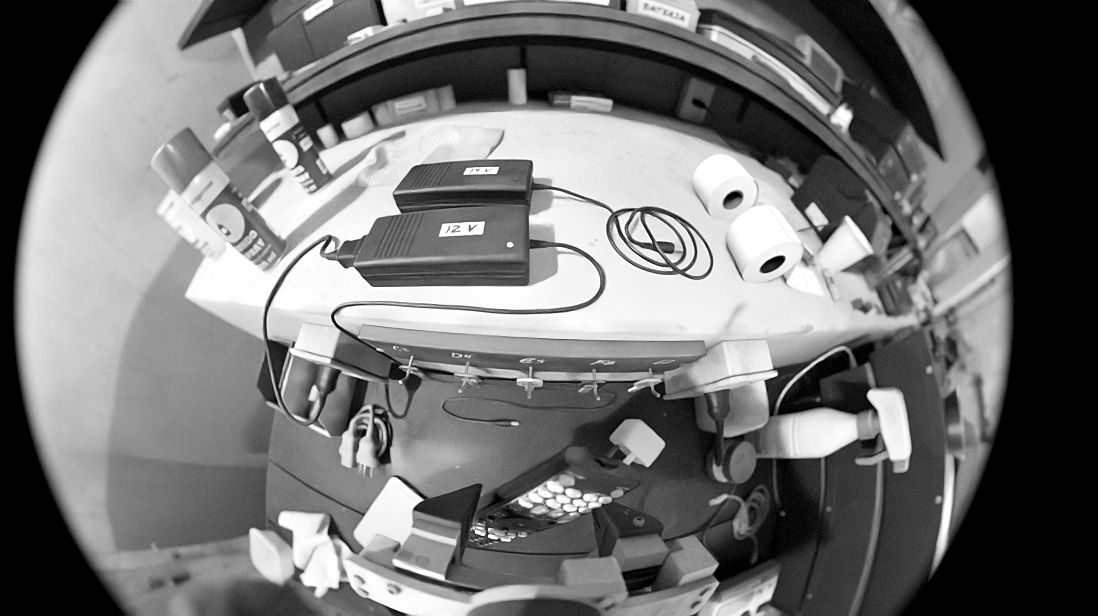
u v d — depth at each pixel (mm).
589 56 324
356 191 252
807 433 117
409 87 404
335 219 226
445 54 325
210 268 241
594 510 108
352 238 204
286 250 211
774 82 105
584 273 166
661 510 203
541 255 176
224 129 177
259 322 260
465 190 176
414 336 168
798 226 200
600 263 170
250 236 155
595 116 340
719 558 134
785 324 131
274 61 206
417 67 357
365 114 374
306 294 175
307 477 230
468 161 195
